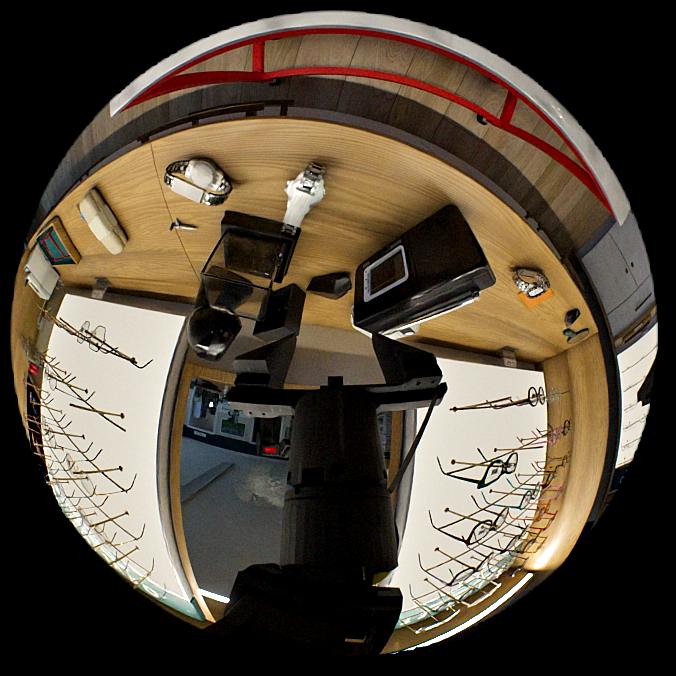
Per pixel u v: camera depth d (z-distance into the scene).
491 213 0.165
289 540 0.053
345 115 0.358
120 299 0.384
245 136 0.118
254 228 0.214
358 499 0.066
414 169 0.147
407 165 0.145
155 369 0.315
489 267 0.133
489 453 0.391
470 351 0.561
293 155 0.145
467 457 0.378
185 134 0.093
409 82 0.205
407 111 0.398
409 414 0.421
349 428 0.097
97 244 0.190
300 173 0.158
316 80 0.301
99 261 0.238
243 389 0.145
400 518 0.311
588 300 0.657
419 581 0.200
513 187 0.534
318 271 0.314
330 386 0.121
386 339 0.182
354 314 0.259
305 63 0.212
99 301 0.313
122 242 0.194
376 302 0.230
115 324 0.314
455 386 0.449
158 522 0.171
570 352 0.440
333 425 0.098
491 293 0.299
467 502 0.325
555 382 0.502
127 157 0.077
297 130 0.119
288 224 0.187
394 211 0.201
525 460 0.398
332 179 0.172
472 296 0.160
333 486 0.071
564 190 0.331
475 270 0.137
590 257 0.452
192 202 0.184
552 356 0.545
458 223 0.157
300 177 0.163
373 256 0.264
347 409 0.108
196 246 0.260
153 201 0.163
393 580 0.207
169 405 0.317
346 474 0.076
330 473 0.076
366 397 0.123
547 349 0.486
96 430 0.198
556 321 0.321
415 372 0.135
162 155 0.105
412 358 0.140
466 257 0.144
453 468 0.362
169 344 0.344
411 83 0.207
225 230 0.211
